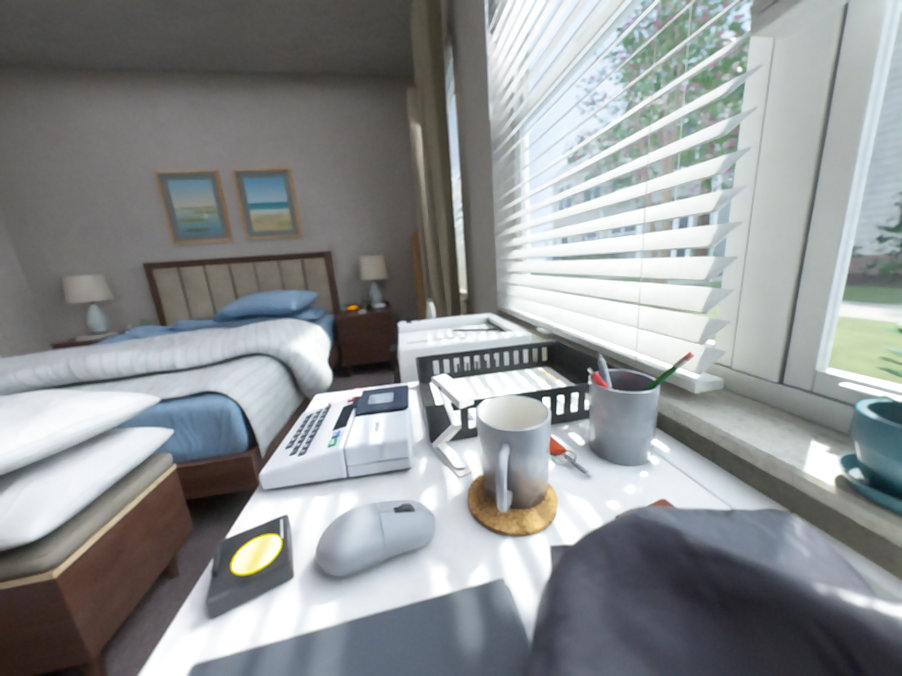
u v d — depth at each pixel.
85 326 2.848
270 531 0.306
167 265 2.800
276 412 1.391
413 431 0.505
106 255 2.766
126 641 0.894
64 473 0.748
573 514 0.322
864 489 0.262
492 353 0.718
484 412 0.366
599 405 0.393
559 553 0.276
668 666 0.152
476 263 1.569
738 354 0.453
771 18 0.309
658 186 0.477
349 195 3.005
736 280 0.449
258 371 1.354
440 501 0.353
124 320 2.892
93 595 0.757
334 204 2.998
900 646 0.119
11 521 0.640
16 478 0.711
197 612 0.254
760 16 0.317
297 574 0.280
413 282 3.280
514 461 0.311
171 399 1.153
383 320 2.866
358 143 2.928
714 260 0.426
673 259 0.493
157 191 2.734
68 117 2.530
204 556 1.150
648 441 0.381
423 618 0.220
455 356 0.704
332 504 0.360
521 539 0.298
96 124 2.570
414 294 3.307
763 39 0.388
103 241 2.741
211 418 1.154
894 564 0.259
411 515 0.298
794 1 0.291
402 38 2.406
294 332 1.714
